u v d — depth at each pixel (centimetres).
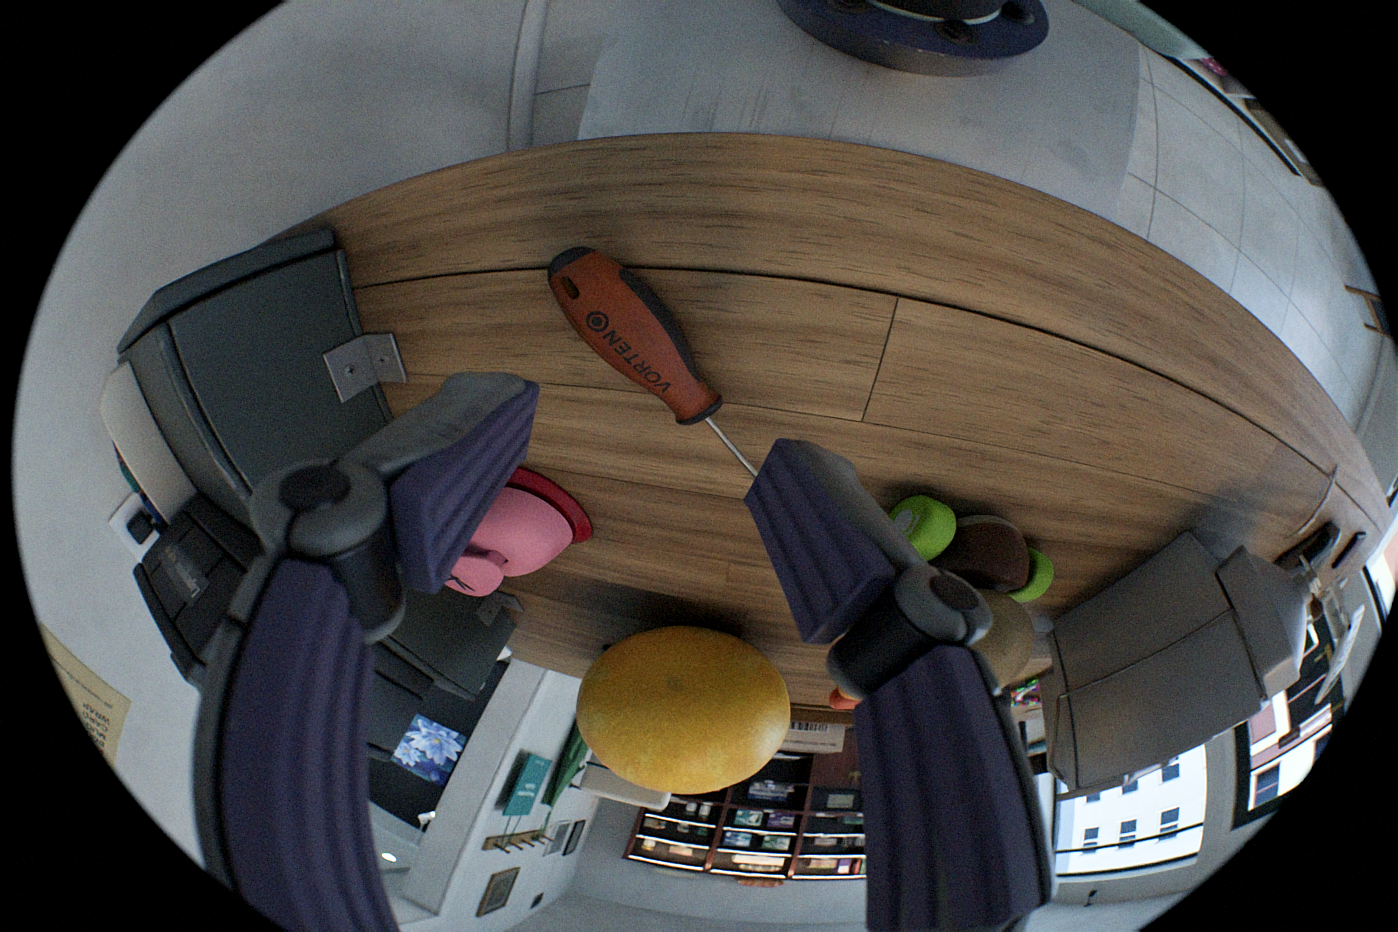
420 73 31.4
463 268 13.2
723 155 9.3
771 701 20.8
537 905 116.7
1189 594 12.0
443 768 273.3
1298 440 7.3
